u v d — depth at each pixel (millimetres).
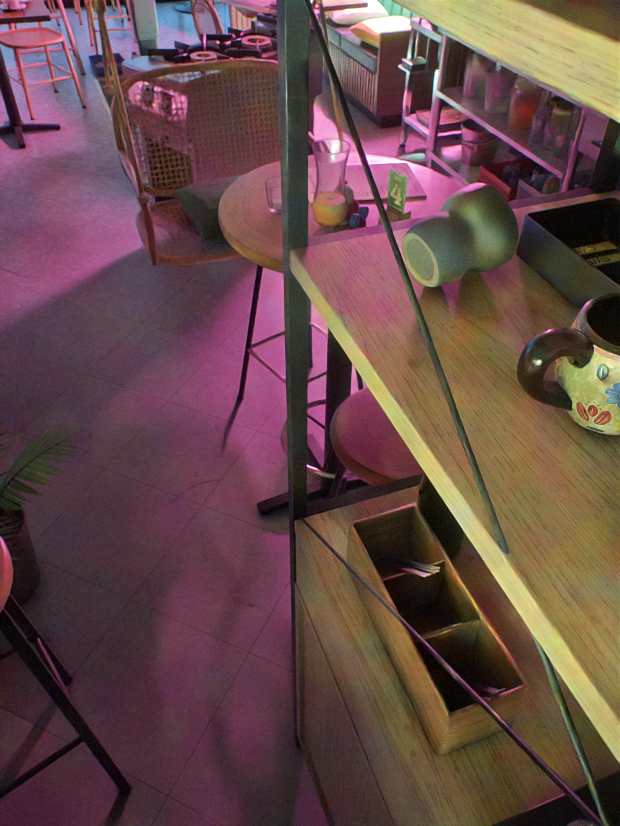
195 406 2700
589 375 527
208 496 2360
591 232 818
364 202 1678
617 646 438
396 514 1023
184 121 3004
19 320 3120
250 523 2274
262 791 1678
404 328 691
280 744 1757
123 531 2248
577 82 317
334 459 2214
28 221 3812
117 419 2642
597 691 417
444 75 3802
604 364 516
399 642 902
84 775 1704
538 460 557
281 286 3348
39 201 3991
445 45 3704
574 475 545
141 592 2080
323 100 5280
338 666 1089
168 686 1867
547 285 751
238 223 1595
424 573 904
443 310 715
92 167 4345
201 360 2915
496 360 653
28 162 4386
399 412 605
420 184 1754
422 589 993
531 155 3227
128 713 1814
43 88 5402
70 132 4760
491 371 641
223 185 2702
